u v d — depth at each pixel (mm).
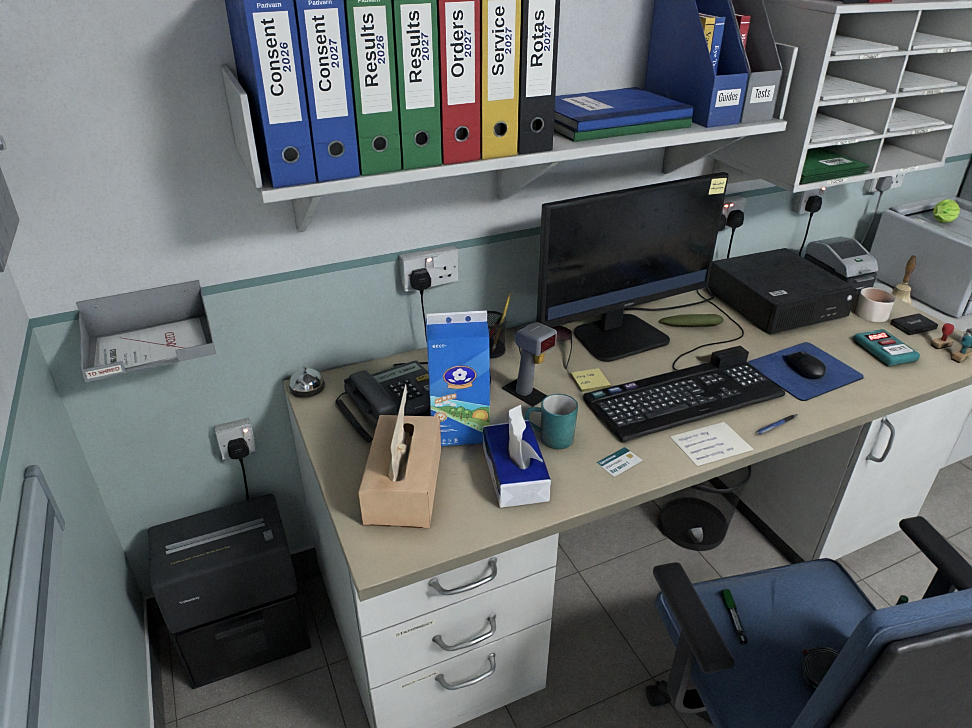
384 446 1391
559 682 1857
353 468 1472
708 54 1509
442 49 1220
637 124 1506
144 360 1423
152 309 1529
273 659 1894
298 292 1659
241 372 1702
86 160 1334
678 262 1840
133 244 1449
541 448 1528
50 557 1114
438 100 1263
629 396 1655
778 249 2183
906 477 2044
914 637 887
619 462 1489
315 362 1775
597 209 1632
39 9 1186
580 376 1748
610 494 1410
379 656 1425
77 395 1560
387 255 1707
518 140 1375
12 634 901
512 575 1472
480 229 1779
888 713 1004
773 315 1897
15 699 842
